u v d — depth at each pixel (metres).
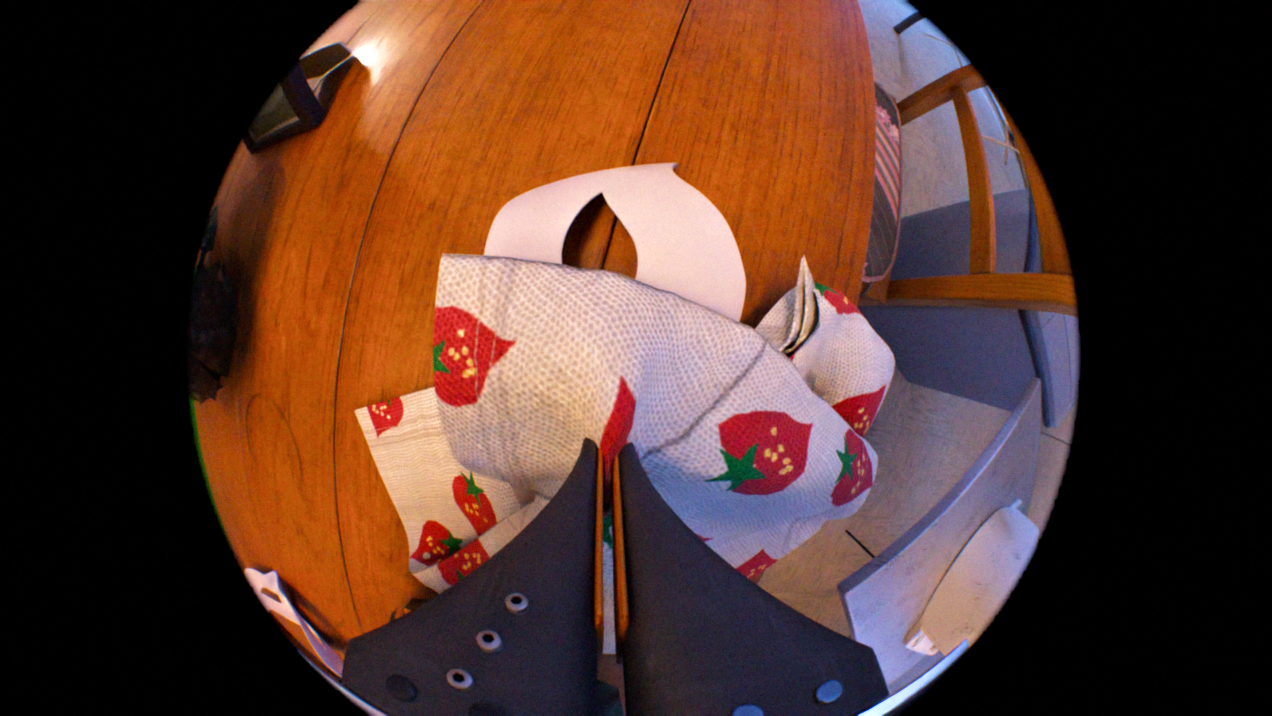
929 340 0.708
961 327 0.559
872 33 0.867
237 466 0.178
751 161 0.181
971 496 0.195
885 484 1.025
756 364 0.114
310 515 0.186
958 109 0.297
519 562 0.053
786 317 0.145
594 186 0.156
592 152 0.177
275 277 0.170
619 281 0.102
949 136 0.925
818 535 1.026
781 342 0.135
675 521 0.066
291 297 0.173
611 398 0.085
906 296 0.446
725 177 0.181
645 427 0.095
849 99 0.179
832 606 1.069
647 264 0.136
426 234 0.176
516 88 0.170
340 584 0.193
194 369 0.105
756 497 0.116
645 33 0.170
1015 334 0.402
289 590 0.192
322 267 0.173
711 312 0.108
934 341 0.690
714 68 0.174
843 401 0.145
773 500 0.119
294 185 0.164
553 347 0.092
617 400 0.085
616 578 0.058
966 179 0.945
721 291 0.136
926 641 0.206
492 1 0.160
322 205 0.168
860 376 0.141
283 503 0.184
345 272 0.174
